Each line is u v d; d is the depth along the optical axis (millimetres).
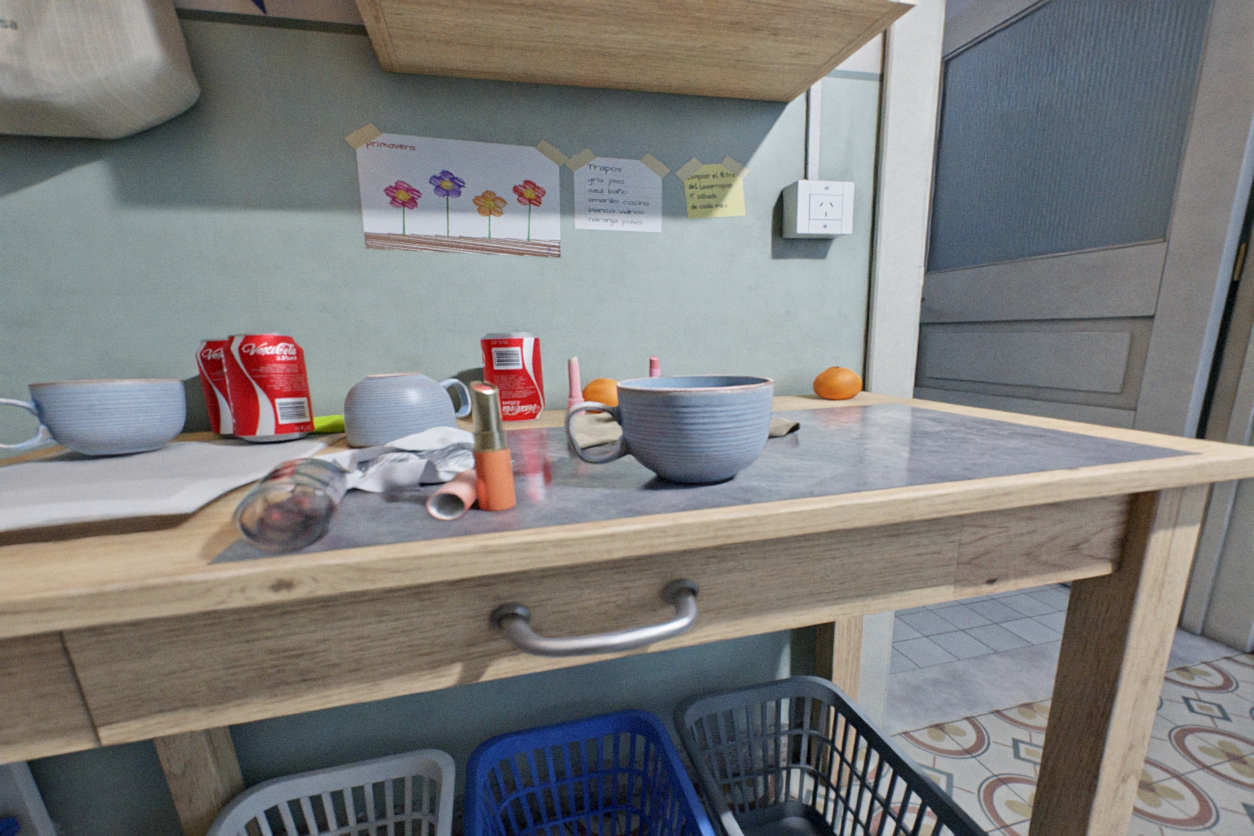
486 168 611
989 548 375
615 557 267
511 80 594
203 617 258
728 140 669
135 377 578
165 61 467
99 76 446
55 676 252
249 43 535
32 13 431
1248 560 1173
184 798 621
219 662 265
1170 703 1046
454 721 766
